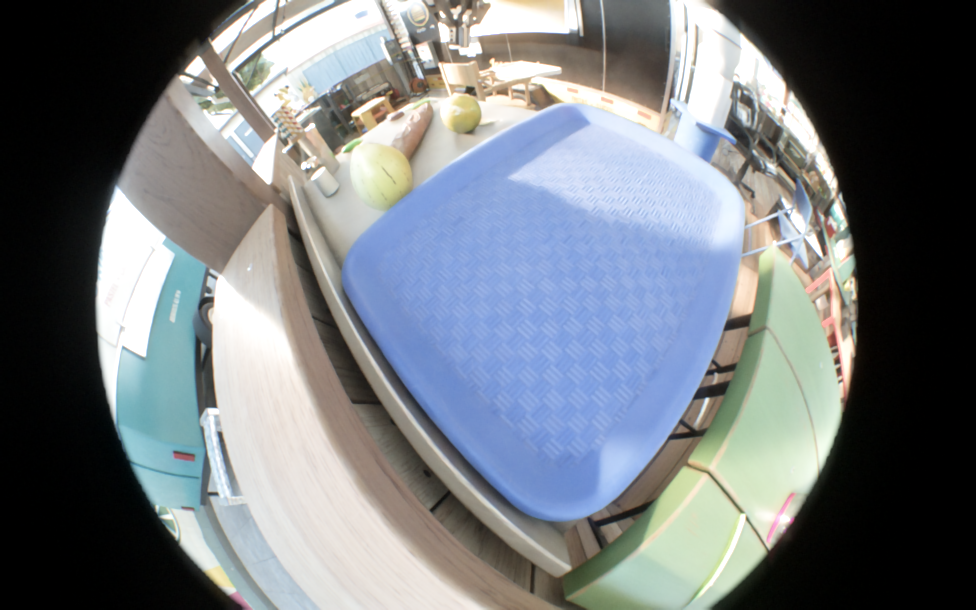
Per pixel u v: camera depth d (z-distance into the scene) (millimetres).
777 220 698
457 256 203
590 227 186
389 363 158
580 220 190
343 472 76
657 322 144
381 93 2634
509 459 123
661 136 193
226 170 138
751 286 810
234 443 94
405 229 226
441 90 2863
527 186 219
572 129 251
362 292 188
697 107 209
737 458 63
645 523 81
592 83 1417
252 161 4092
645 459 96
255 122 905
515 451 130
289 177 377
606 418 130
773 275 92
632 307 153
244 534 736
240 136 3147
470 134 322
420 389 144
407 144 304
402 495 87
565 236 187
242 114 741
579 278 171
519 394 150
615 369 141
